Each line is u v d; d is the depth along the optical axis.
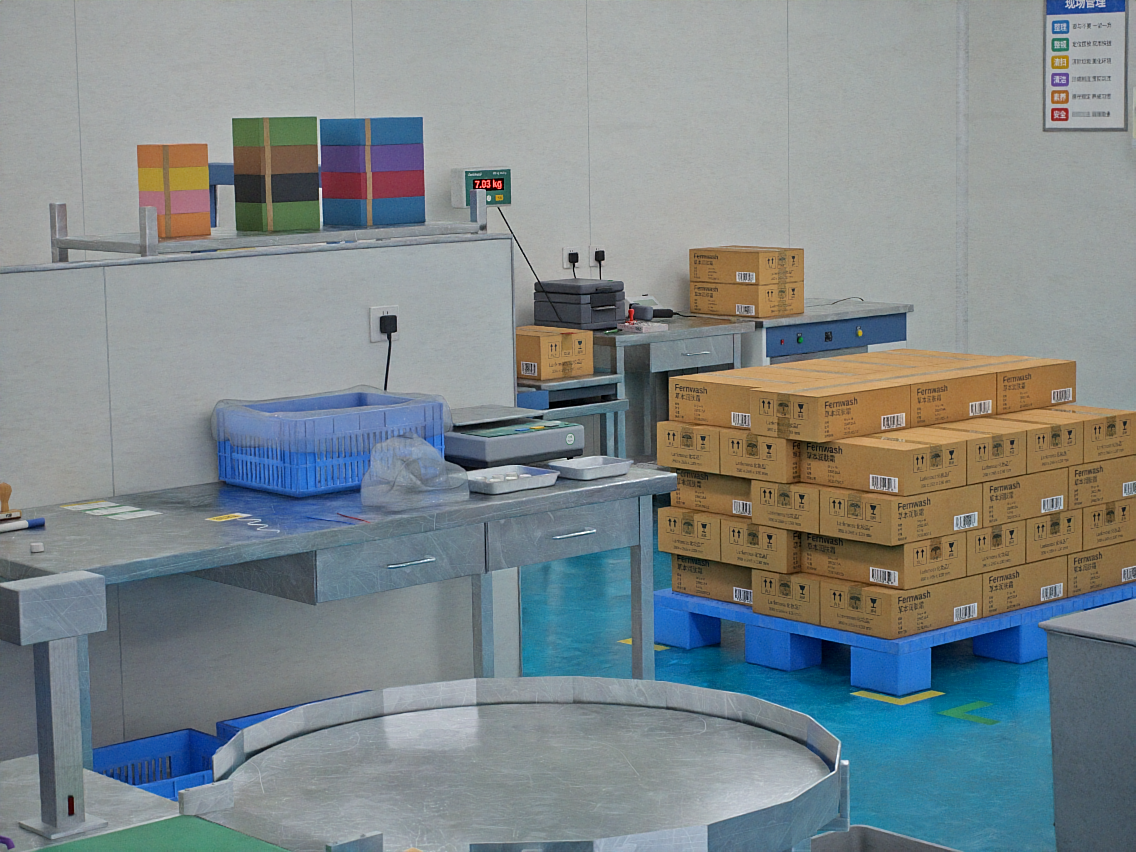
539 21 9.669
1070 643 5.183
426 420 5.567
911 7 11.103
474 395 6.101
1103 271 10.895
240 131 5.933
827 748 3.349
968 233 11.436
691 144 10.271
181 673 5.602
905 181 11.177
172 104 8.600
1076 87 10.896
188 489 5.508
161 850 2.968
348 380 5.842
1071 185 10.977
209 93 8.696
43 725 3.053
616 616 7.909
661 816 3.104
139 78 8.504
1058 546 7.286
